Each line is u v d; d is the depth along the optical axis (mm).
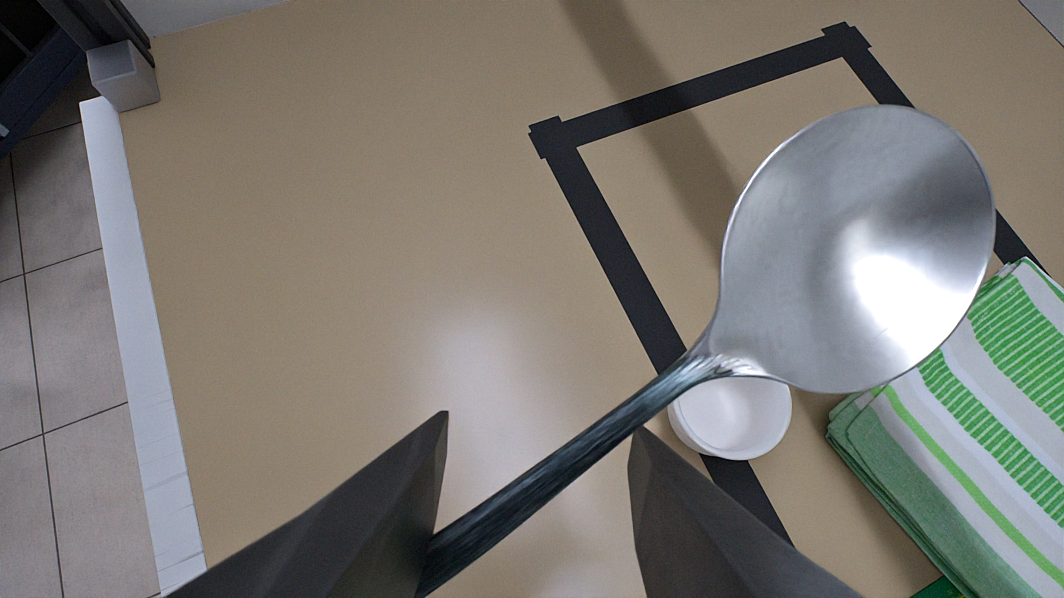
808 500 393
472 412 408
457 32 540
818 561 379
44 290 1292
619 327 436
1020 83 542
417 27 541
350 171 479
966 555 366
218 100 502
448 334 429
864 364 100
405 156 486
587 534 380
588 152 494
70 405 1199
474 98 512
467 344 426
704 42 547
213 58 519
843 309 105
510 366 421
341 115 500
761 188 94
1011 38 564
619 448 402
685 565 78
